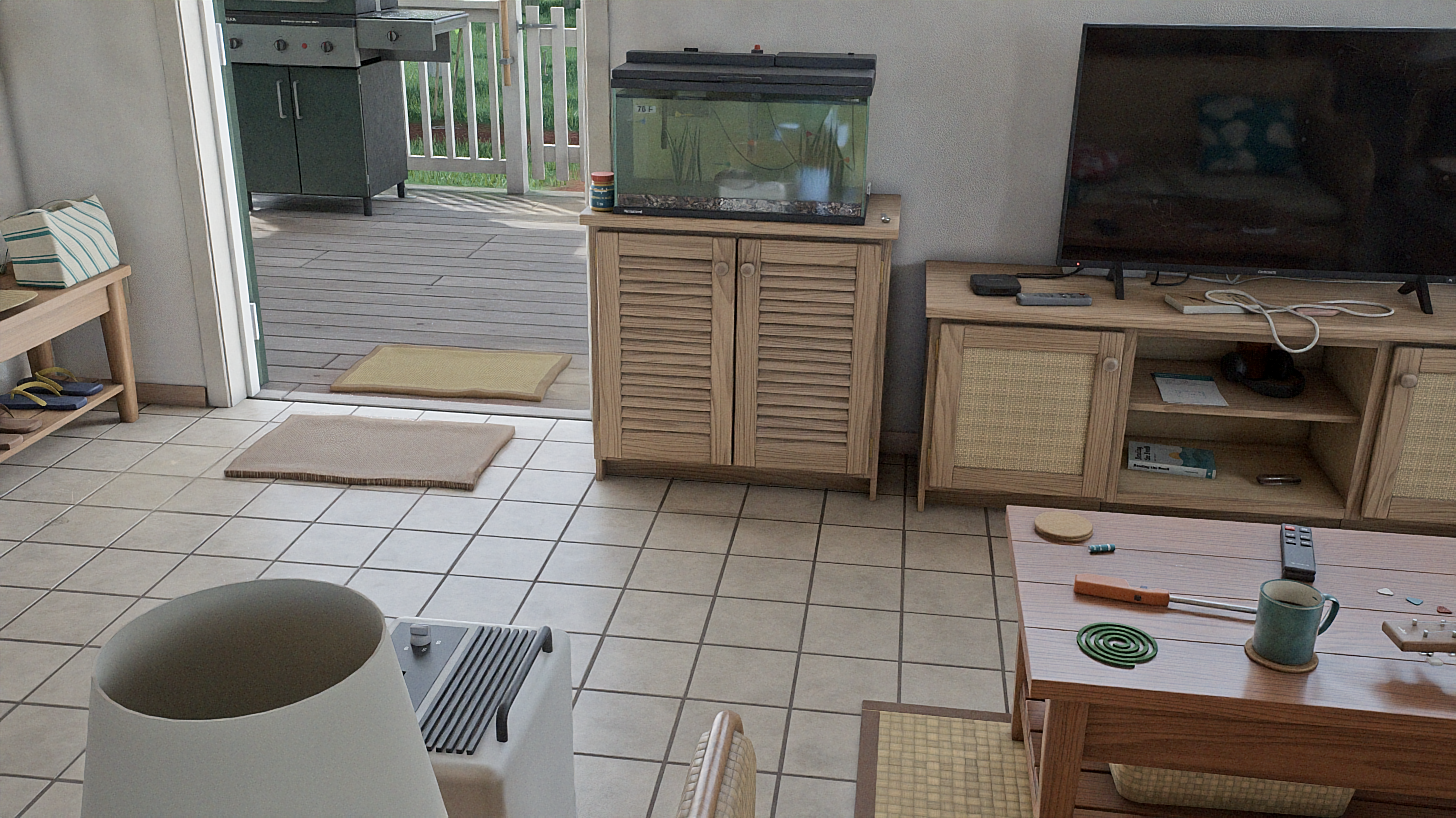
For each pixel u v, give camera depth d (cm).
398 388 406.3
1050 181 337.9
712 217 314.2
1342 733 182.0
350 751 79.1
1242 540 221.3
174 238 378.2
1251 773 186.1
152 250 380.5
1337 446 326.8
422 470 349.9
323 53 602.3
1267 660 184.9
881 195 342.4
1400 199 307.1
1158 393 323.4
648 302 324.1
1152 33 302.0
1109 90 307.5
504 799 150.1
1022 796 225.6
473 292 514.2
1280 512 317.2
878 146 340.9
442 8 665.9
